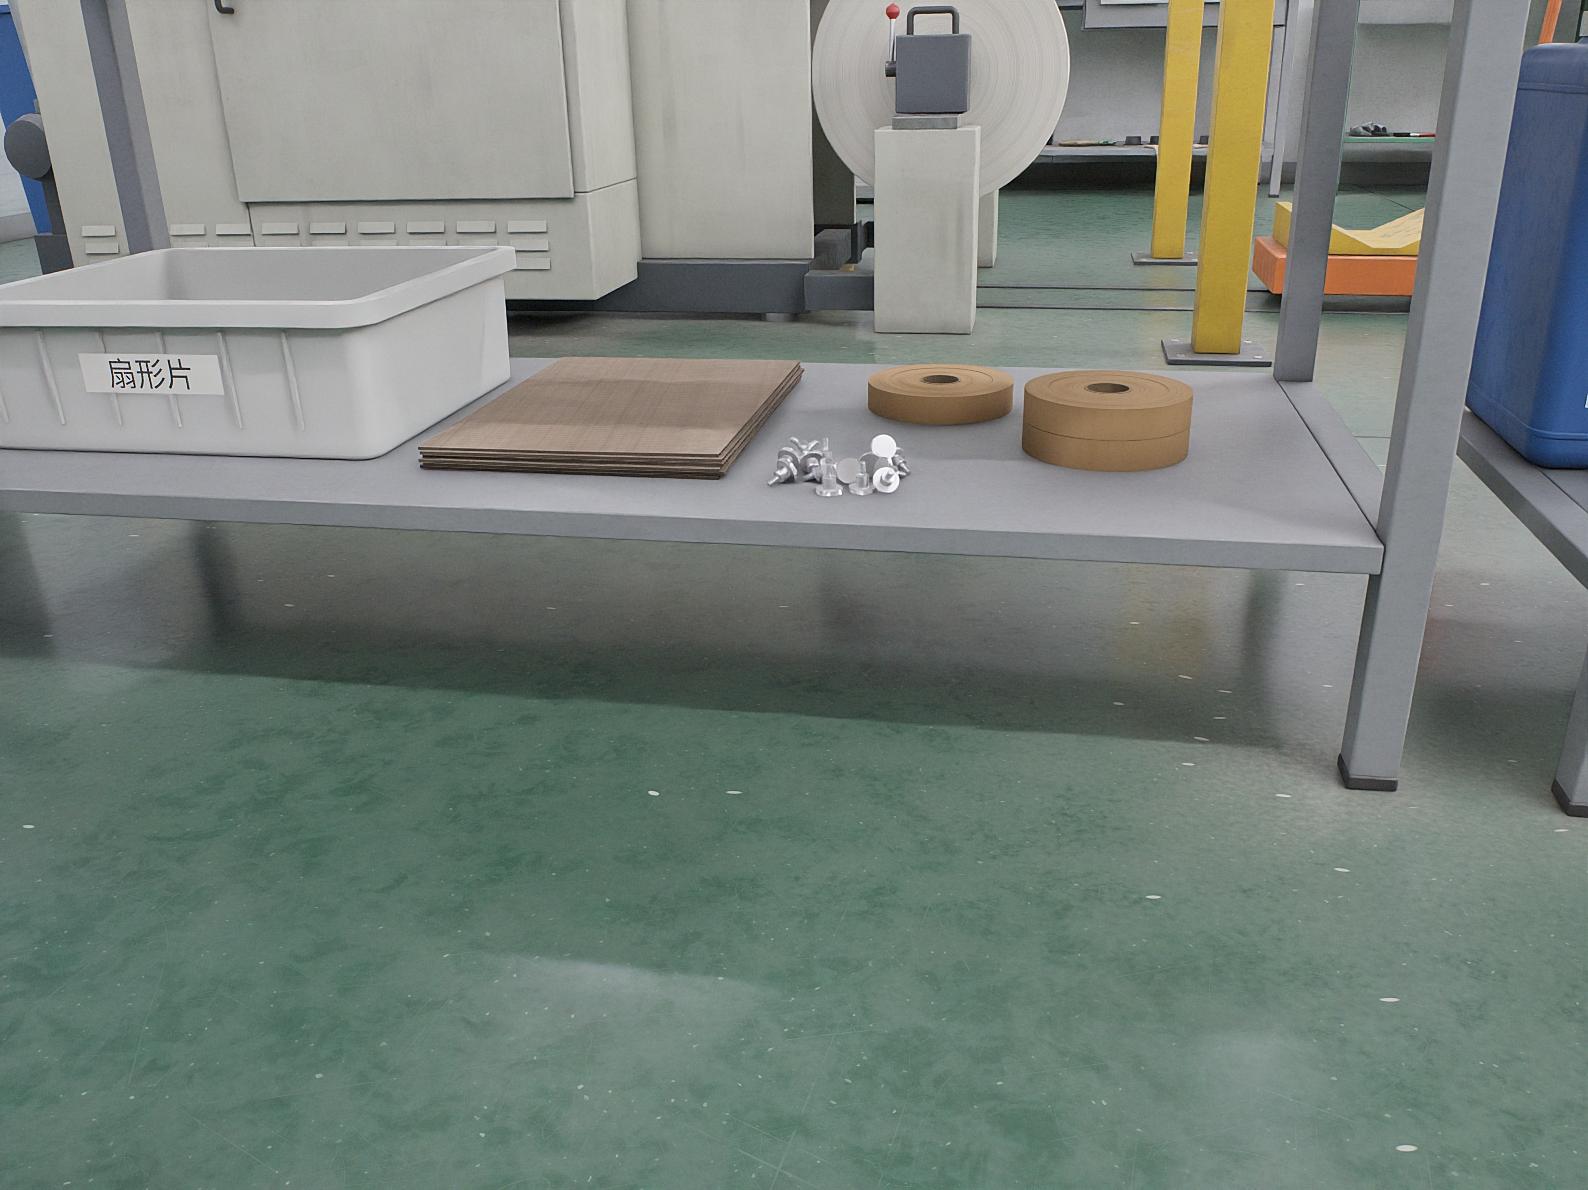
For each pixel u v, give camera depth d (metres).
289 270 1.598
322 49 2.701
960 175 2.744
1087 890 0.958
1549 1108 0.745
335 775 1.139
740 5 2.854
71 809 1.094
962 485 1.159
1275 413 1.365
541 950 0.907
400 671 1.334
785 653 1.354
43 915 0.954
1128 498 1.115
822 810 1.070
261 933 0.930
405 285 1.285
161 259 1.611
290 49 2.714
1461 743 1.144
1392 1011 0.827
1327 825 1.029
